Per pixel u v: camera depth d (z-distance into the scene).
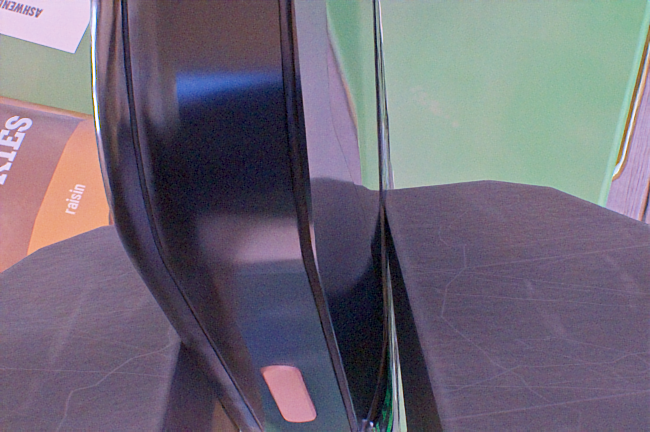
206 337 0.087
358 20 0.092
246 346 0.087
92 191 0.498
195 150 0.066
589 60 0.537
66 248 0.121
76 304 0.106
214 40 0.065
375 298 0.102
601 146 0.523
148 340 0.096
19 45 0.571
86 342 0.097
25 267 0.117
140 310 0.102
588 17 0.544
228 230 0.069
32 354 0.096
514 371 0.083
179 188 0.068
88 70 0.562
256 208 0.068
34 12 0.576
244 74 0.065
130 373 0.090
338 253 0.079
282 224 0.069
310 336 0.085
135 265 0.075
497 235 0.110
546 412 0.077
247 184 0.067
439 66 0.544
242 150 0.066
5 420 0.085
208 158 0.066
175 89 0.065
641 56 0.552
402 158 0.531
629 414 0.076
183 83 0.065
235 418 0.111
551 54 0.540
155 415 0.083
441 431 0.078
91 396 0.087
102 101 0.067
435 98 0.539
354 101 0.086
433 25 0.551
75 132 0.512
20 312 0.106
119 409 0.084
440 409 0.079
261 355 0.089
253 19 0.064
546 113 0.530
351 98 0.084
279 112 0.065
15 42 0.572
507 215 0.115
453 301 0.096
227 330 0.084
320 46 0.072
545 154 0.524
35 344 0.098
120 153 0.067
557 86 0.534
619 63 0.535
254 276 0.074
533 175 0.521
